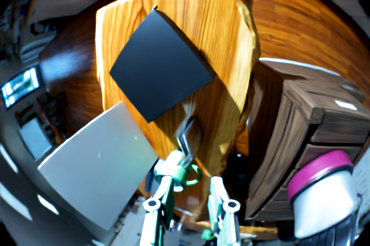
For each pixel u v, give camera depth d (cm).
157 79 24.8
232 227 6.8
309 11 38.0
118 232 238.7
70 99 216.8
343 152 10.6
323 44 45.9
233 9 16.5
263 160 36.1
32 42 77.6
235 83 24.1
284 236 45.1
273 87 31.7
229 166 144.1
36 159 276.0
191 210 70.1
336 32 31.6
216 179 13.4
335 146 12.3
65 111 270.6
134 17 22.7
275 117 30.0
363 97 13.0
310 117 12.7
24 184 146.1
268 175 28.1
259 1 53.6
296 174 17.8
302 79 24.4
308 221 9.9
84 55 134.3
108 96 39.8
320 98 13.9
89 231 379.5
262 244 279.5
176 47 20.1
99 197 24.0
